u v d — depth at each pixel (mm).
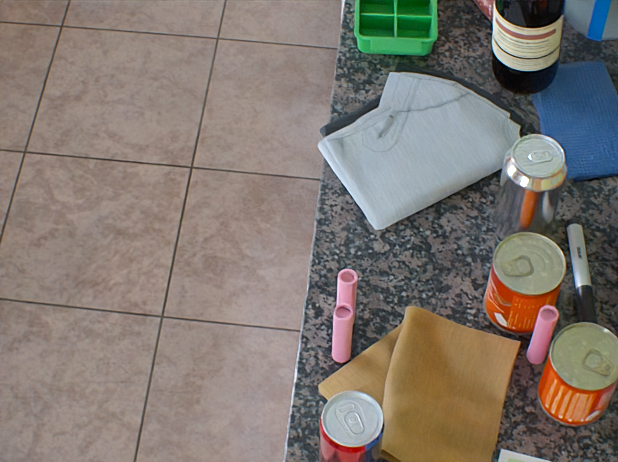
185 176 2568
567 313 1414
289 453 1325
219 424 2282
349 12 1648
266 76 2705
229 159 2590
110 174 2569
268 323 2392
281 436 2271
